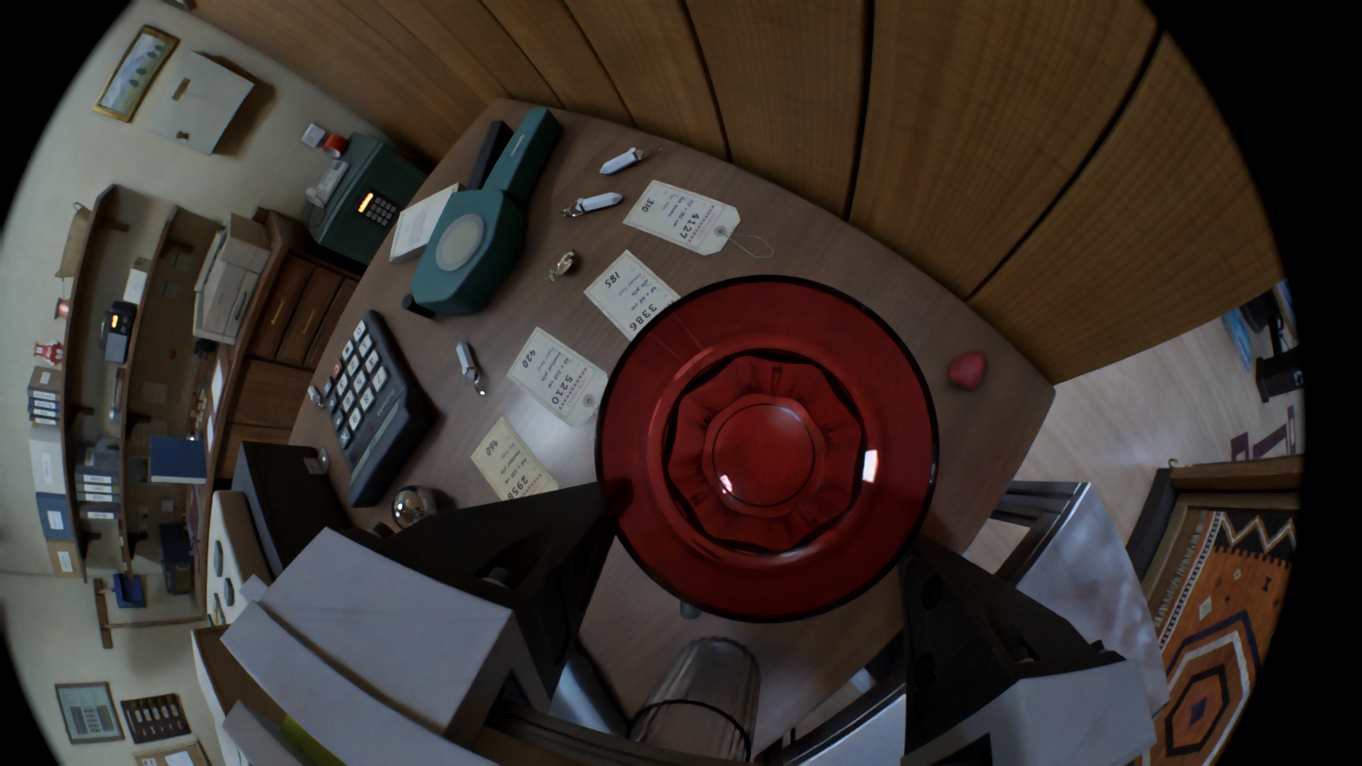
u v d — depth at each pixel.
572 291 0.324
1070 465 0.770
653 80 0.240
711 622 0.264
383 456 0.344
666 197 0.303
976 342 0.216
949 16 0.063
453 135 0.753
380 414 0.372
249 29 0.326
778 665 0.245
